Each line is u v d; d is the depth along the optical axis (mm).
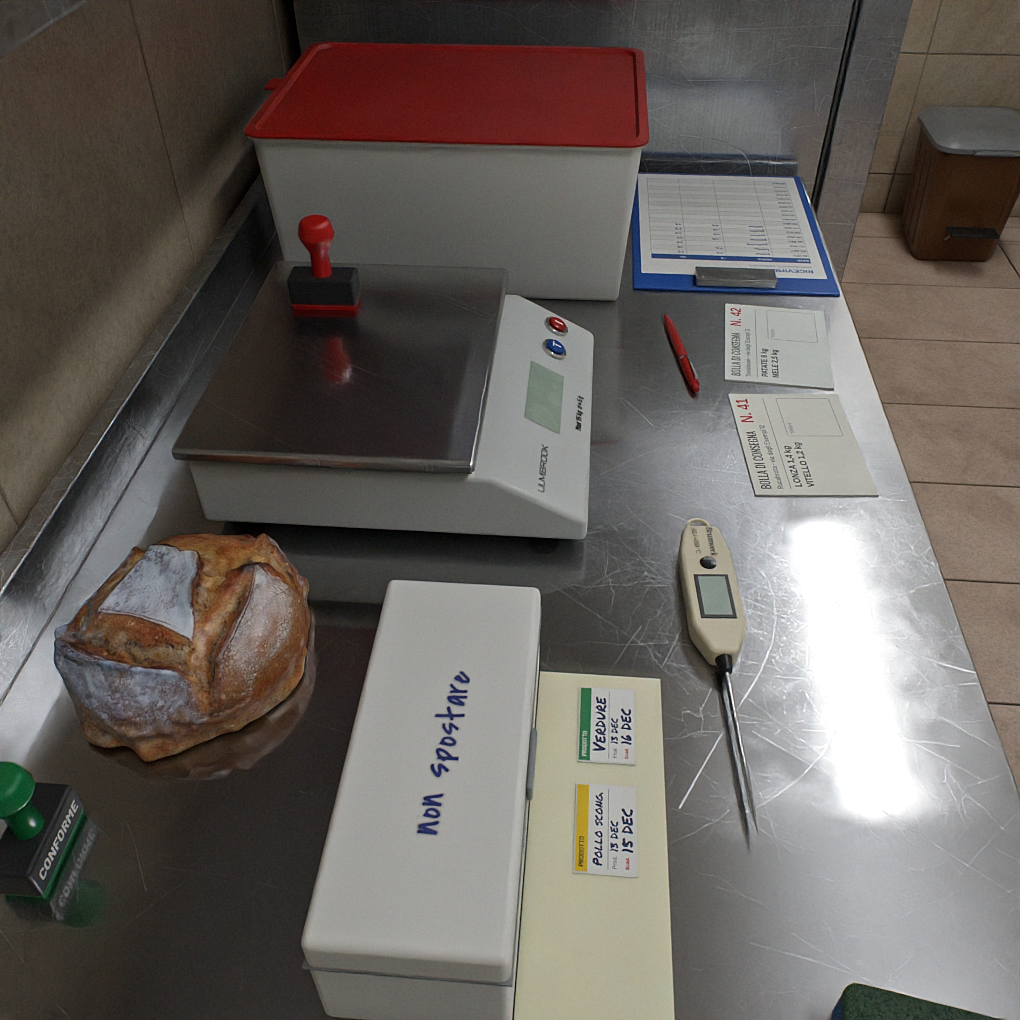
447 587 610
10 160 678
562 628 702
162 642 607
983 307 2742
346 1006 488
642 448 859
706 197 1239
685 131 1292
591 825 579
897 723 638
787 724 638
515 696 546
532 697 557
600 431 878
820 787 603
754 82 1242
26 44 690
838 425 879
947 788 602
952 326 2667
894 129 3015
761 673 670
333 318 843
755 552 760
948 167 2729
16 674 673
